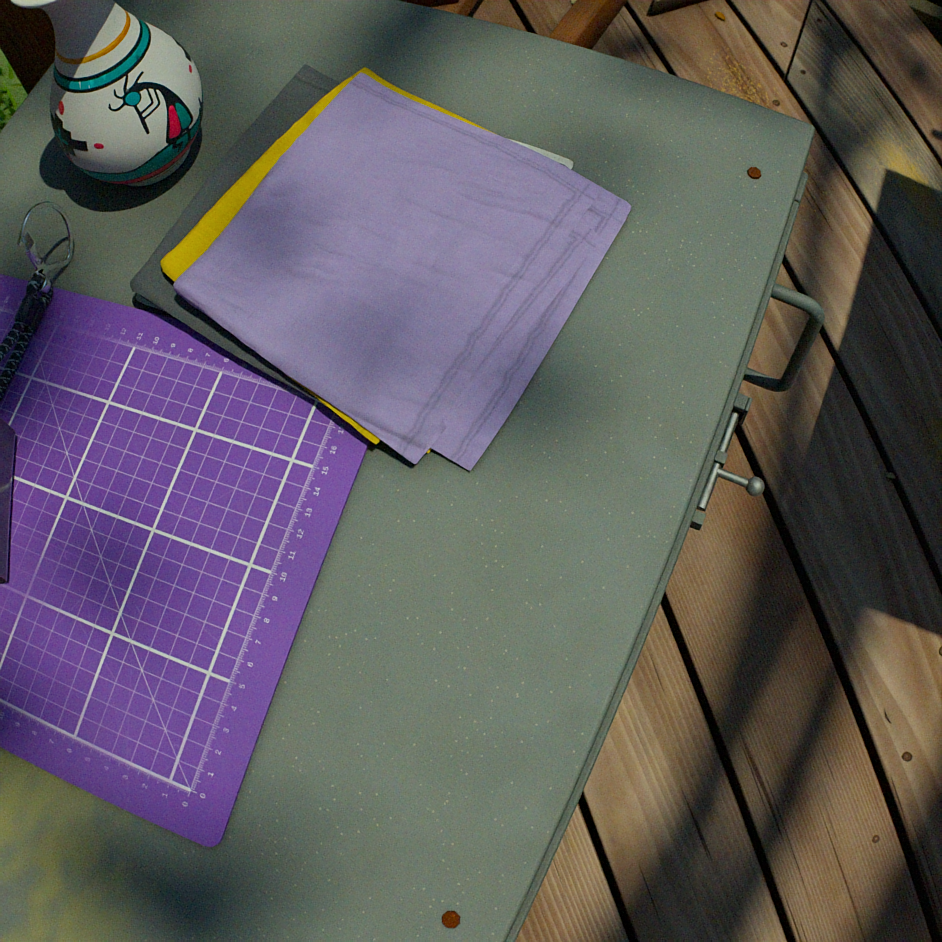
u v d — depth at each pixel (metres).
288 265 0.469
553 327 0.467
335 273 0.466
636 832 1.032
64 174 0.523
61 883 0.398
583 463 0.447
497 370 0.459
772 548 1.122
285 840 0.401
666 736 1.064
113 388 0.471
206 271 0.461
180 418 0.463
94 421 0.466
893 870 0.992
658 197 0.490
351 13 0.547
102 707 0.420
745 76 1.348
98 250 0.502
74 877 0.399
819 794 1.029
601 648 0.420
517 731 0.411
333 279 0.465
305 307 0.460
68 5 0.386
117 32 0.420
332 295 0.462
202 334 0.466
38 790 0.412
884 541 1.117
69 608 0.436
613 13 1.376
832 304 1.219
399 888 0.392
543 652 0.421
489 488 0.446
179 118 0.467
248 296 0.462
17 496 0.456
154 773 0.410
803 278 1.233
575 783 0.404
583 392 0.458
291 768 0.411
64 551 0.445
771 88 1.340
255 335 0.451
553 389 0.459
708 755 1.054
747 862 1.012
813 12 1.391
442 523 0.442
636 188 0.493
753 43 1.371
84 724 0.418
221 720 0.416
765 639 1.090
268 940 0.387
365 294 0.461
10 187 0.524
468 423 0.452
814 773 1.037
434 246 0.467
